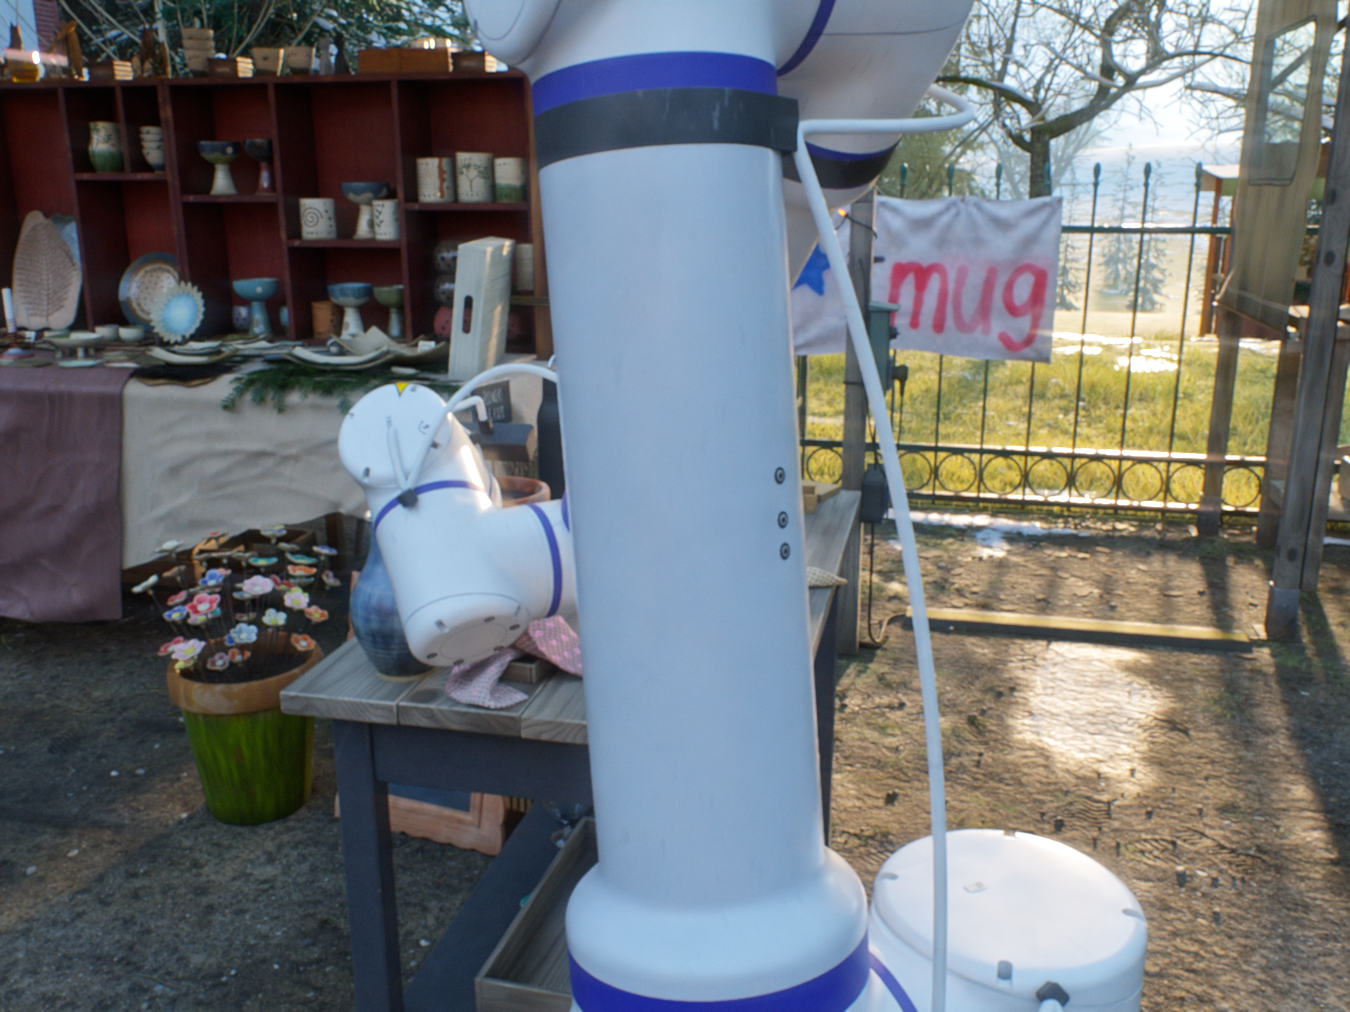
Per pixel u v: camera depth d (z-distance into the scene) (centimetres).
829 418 666.8
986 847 75.5
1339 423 370.6
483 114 343.9
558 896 171.2
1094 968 64.1
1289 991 195.5
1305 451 332.3
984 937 66.5
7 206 378.8
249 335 357.3
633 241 52.2
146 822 247.9
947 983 64.3
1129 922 67.9
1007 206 441.9
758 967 54.6
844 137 64.5
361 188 338.9
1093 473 539.1
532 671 129.4
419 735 132.5
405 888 224.5
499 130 344.0
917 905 69.5
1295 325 392.5
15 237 382.7
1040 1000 62.8
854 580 329.0
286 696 128.1
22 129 375.3
